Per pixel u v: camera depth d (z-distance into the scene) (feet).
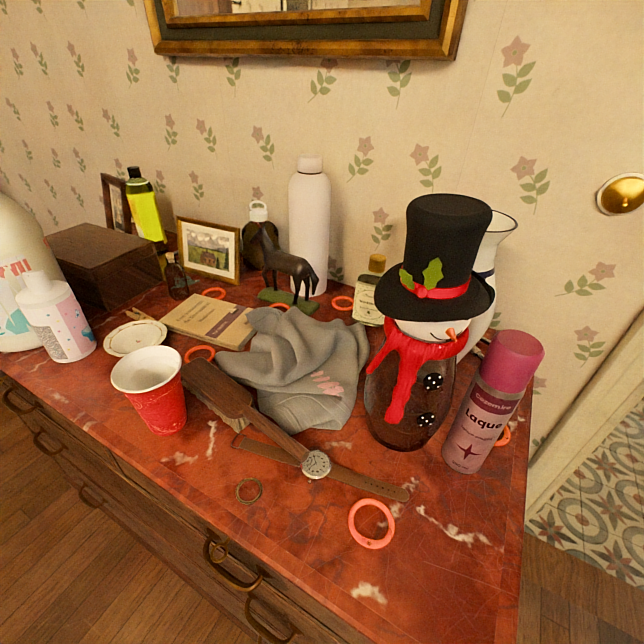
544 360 2.223
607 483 4.370
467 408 1.233
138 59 2.586
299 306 2.291
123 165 3.318
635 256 1.708
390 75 1.829
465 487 1.348
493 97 1.663
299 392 1.634
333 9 1.729
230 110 2.420
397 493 1.312
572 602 3.370
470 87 1.687
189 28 2.163
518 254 1.971
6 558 3.546
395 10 1.595
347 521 1.235
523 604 3.348
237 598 2.232
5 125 4.010
